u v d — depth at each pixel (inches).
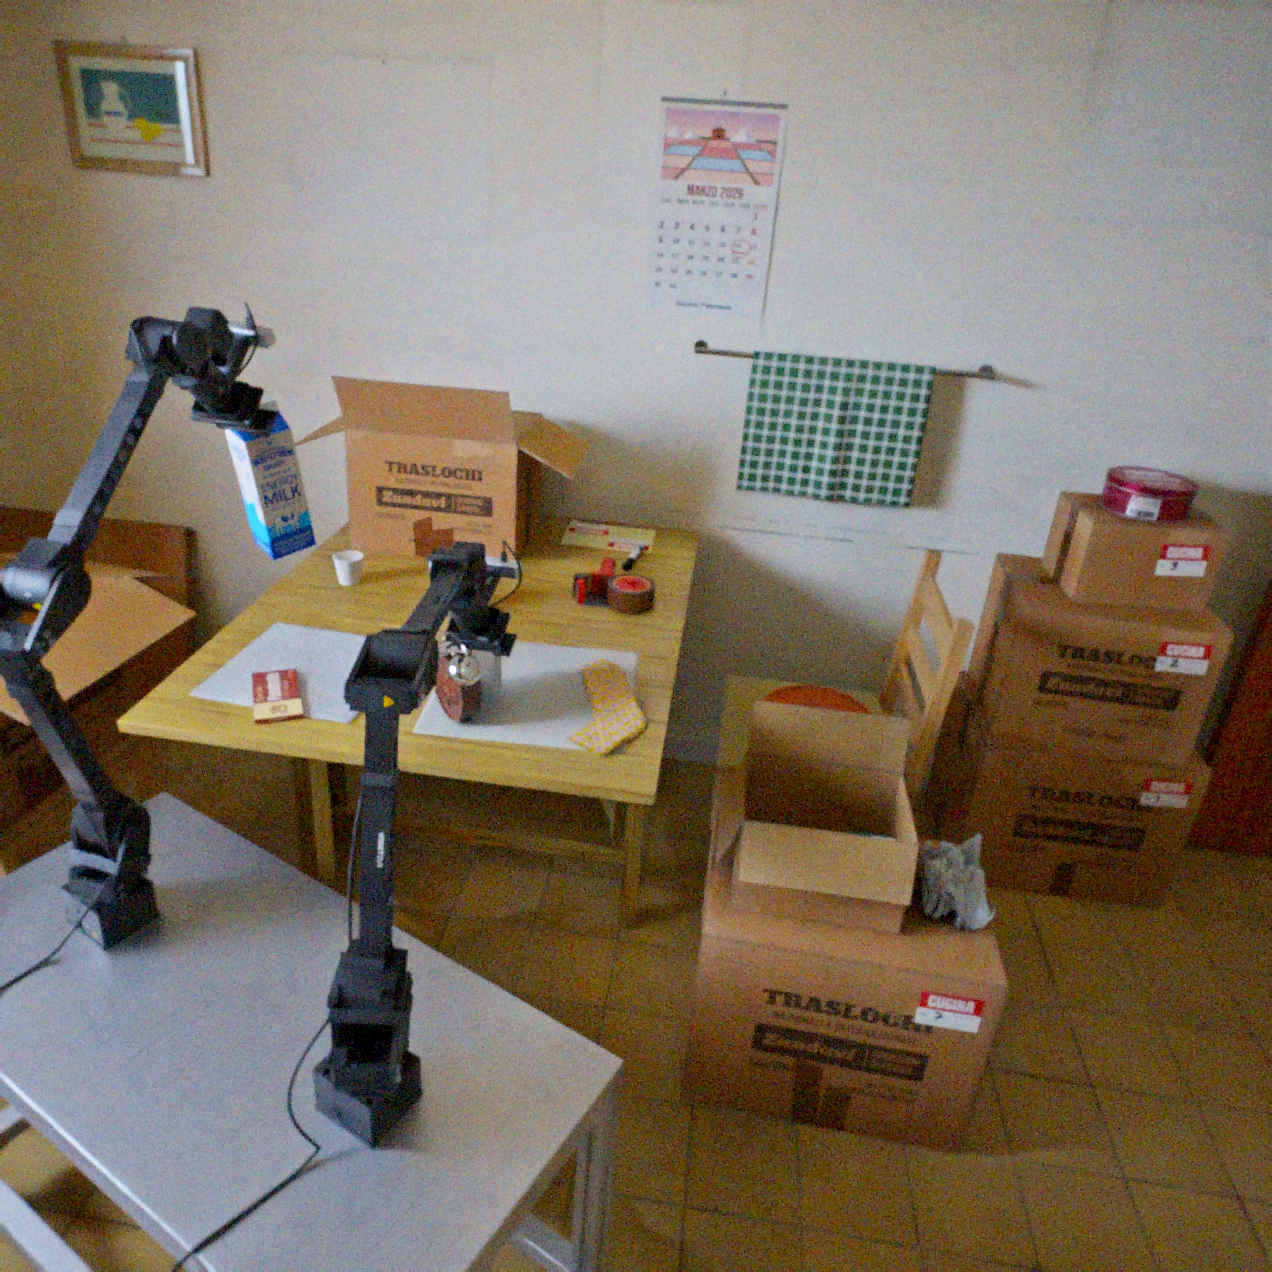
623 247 93.06
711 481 101.28
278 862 61.89
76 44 91.80
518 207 92.93
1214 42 80.05
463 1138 45.50
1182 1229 66.98
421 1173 43.83
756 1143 70.87
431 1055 49.53
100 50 91.71
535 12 86.06
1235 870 102.98
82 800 52.78
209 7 89.62
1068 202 86.25
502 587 85.67
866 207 88.69
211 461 108.50
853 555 102.39
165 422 107.35
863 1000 66.74
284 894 59.32
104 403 107.46
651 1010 81.31
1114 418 93.12
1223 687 102.58
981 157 85.77
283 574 113.13
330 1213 41.94
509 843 92.06
